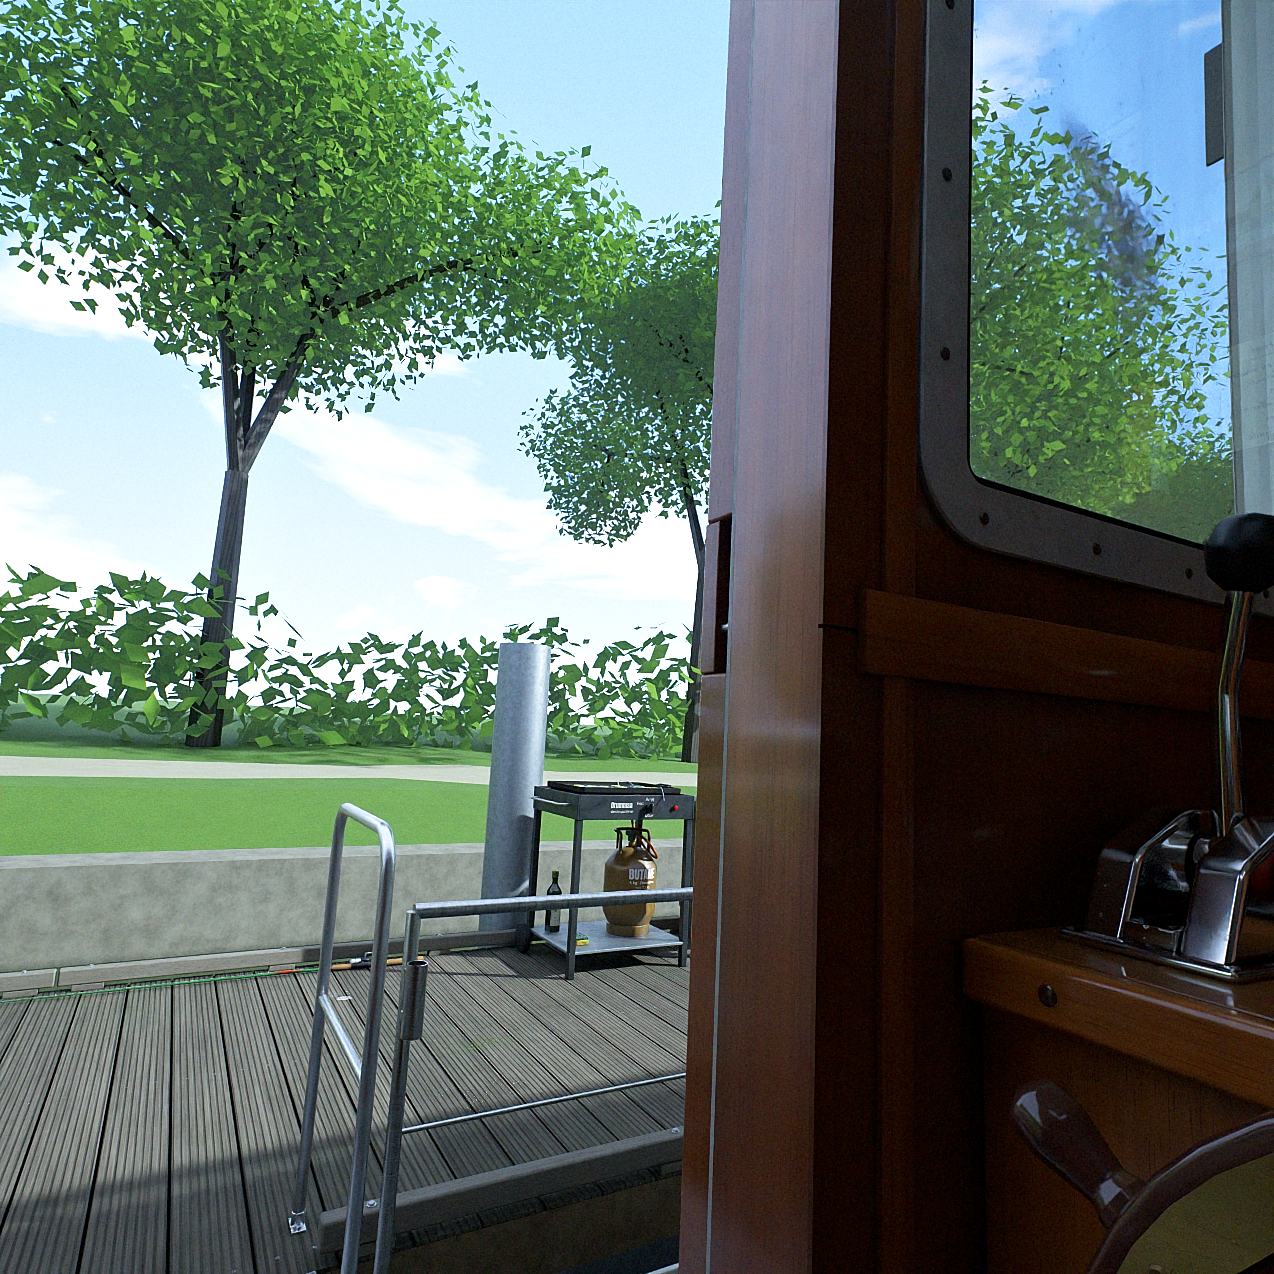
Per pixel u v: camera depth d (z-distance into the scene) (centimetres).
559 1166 181.4
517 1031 280.4
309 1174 187.5
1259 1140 25.0
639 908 373.8
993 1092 42.3
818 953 38.3
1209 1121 33.9
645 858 381.3
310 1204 176.2
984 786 45.3
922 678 42.8
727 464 51.8
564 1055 261.8
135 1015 280.2
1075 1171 29.8
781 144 47.9
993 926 44.7
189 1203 175.0
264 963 333.1
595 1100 231.1
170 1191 180.5
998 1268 41.2
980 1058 43.2
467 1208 170.5
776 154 48.2
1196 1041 32.8
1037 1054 40.4
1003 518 47.5
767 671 43.7
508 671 411.6
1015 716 47.2
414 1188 183.7
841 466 41.8
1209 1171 26.1
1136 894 42.7
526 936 376.0
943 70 48.0
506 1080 241.2
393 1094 127.9
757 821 43.0
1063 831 48.5
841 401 42.2
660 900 154.8
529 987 328.6
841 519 41.5
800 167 46.0
